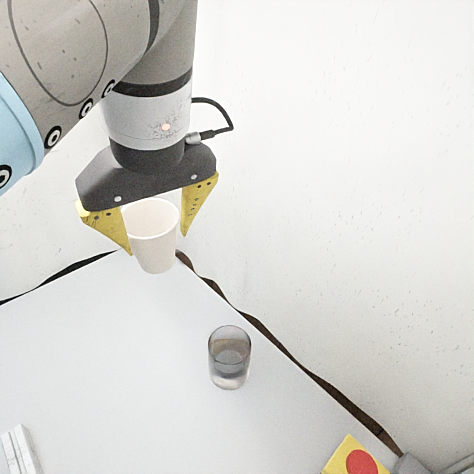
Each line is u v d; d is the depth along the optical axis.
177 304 0.712
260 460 0.474
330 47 0.306
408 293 0.366
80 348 0.622
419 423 0.434
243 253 0.585
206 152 0.269
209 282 1.094
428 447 0.432
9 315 0.684
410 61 0.260
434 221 0.309
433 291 0.340
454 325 0.338
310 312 0.508
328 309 0.471
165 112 0.179
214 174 0.295
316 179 0.387
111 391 0.555
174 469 0.464
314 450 0.485
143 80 0.156
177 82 0.168
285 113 0.389
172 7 0.126
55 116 0.087
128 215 0.400
